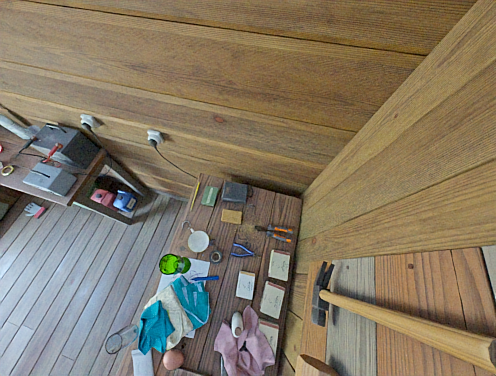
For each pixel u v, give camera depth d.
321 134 0.609
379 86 0.433
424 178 0.294
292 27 0.383
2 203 1.811
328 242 0.558
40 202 1.948
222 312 0.748
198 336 0.717
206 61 0.503
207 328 0.727
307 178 0.870
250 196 0.947
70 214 1.886
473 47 0.271
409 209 0.306
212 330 0.724
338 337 0.367
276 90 0.518
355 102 0.483
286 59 0.440
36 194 1.133
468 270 0.192
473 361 0.143
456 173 0.249
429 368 0.203
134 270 1.654
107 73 0.647
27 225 1.846
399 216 0.323
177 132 0.861
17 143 1.303
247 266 0.818
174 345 0.646
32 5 0.512
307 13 0.357
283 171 0.877
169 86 0.618
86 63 0.635
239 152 0.844
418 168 0.310
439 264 0.221
